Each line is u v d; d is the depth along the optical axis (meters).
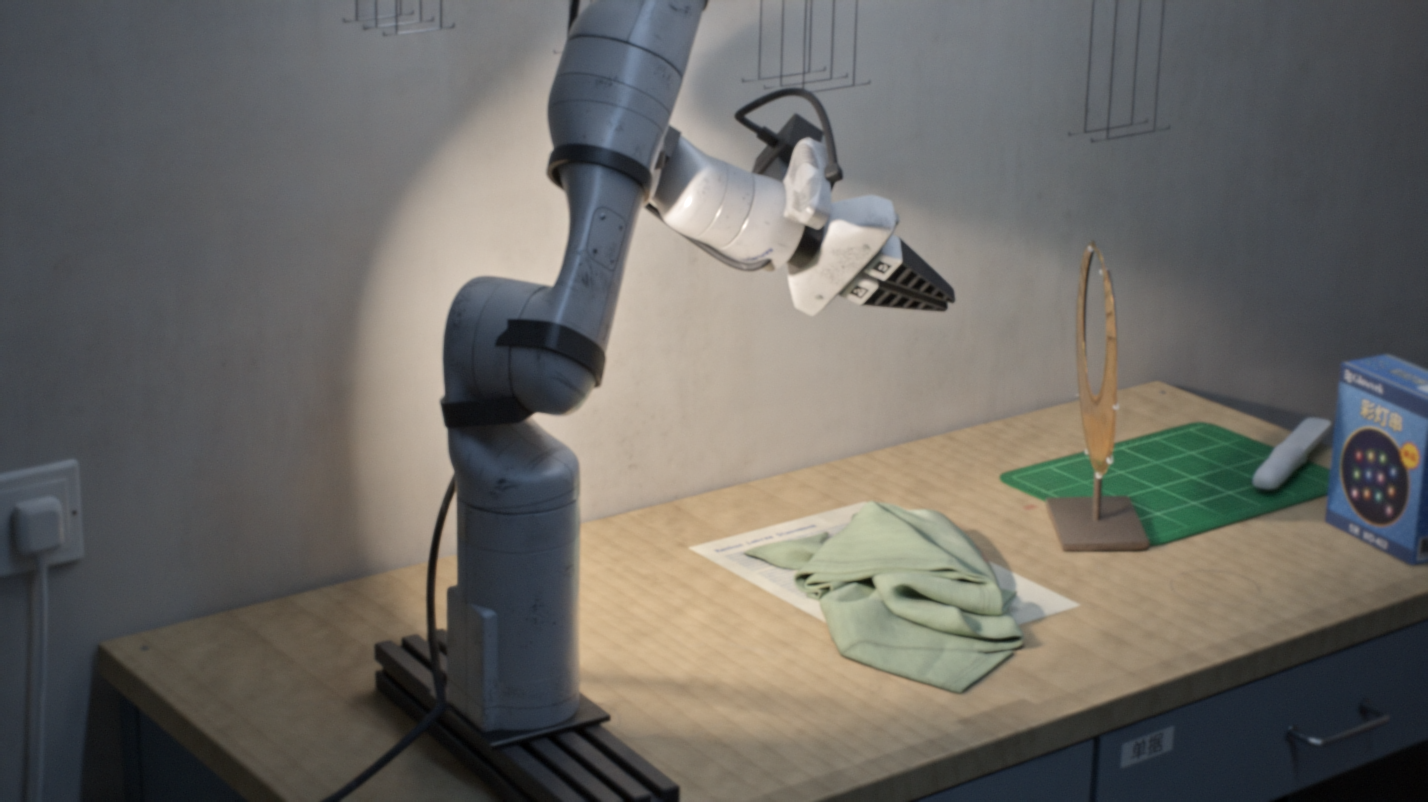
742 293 2.550
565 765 1.944
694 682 2.177
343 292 2.282
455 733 2.042
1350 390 2.483
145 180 2.141
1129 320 2.889
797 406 2.632
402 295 2.319
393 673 2.113
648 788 1.928
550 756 1.957
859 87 2.568
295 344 2.267
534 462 1.936
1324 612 2.340
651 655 2.225
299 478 2.306
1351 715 2.378
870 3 2.548
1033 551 2.459
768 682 2.181
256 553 2.300
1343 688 2.360
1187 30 2.821
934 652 2.232
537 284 1.920
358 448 2.334
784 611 2.317
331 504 2.333
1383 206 3.101
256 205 2.208
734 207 2.242
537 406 1.901
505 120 2.334
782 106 2.517
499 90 2.322
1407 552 2.445
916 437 2.743
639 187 1.944
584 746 1.973
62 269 2.118
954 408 2.764
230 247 2.204
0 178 2.065
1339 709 2.365
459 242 2.340
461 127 2.308
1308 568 2.434
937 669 2.199
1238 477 2.645
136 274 2.159
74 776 2.250
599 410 2.484
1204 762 2.267
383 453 2.352
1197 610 2.338
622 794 1.912
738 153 2.501
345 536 2.351
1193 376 2.978
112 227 2.134
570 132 1.929
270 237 2.224
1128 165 2.823
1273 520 2.545
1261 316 3.021
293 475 2.301
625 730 2.092
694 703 2.140
